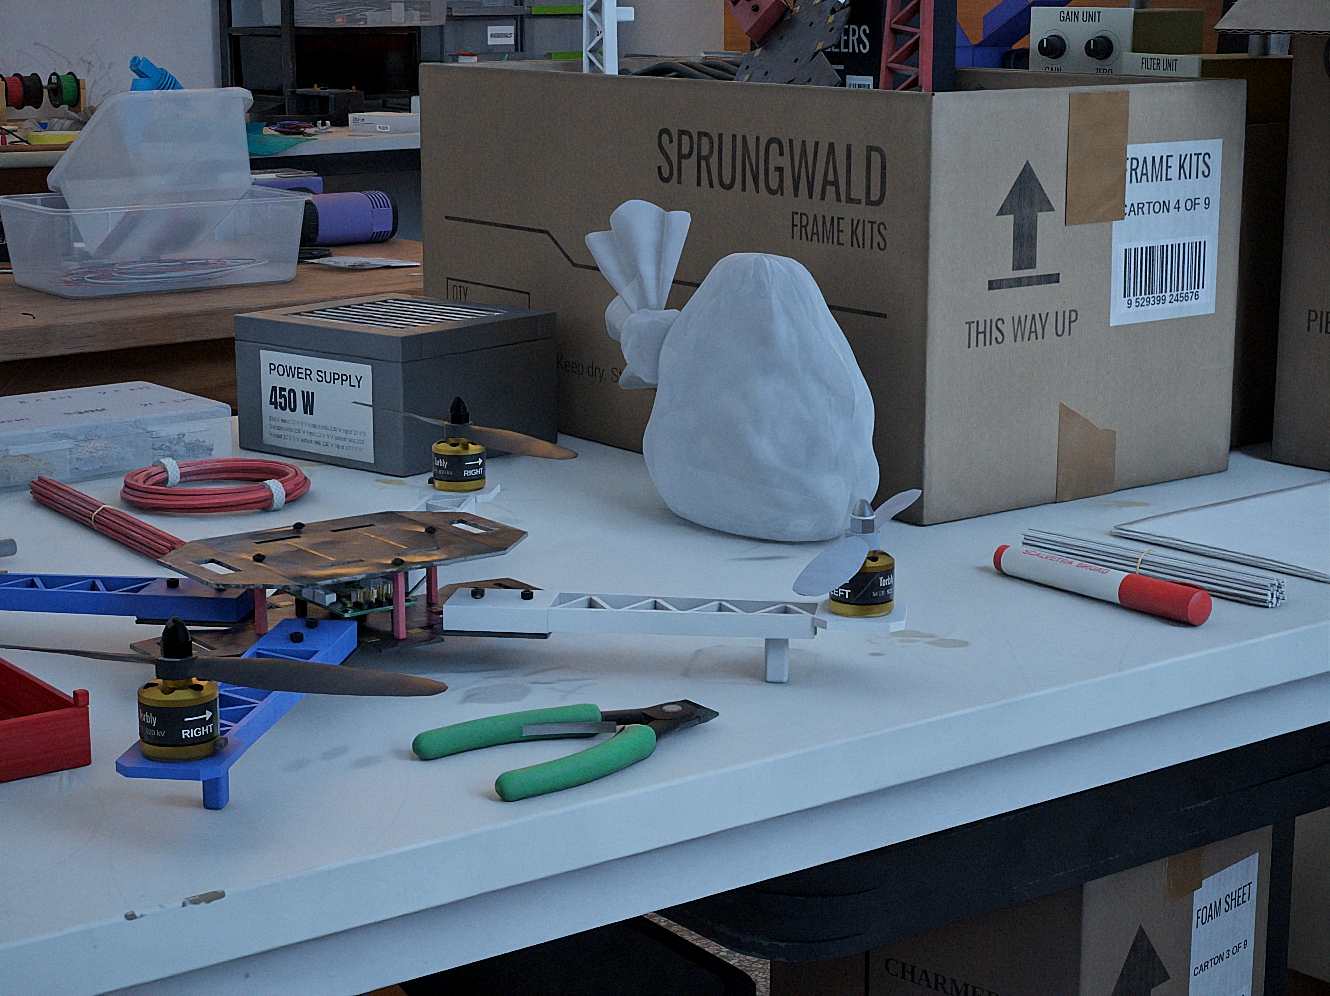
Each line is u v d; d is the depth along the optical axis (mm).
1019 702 1038
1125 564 1236
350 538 1087
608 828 915
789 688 1049
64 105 4972
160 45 5084
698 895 987
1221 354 1474
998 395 1366
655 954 1574
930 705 1025
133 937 802
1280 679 1142
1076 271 1386
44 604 1084
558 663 1087
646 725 969
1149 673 1085
